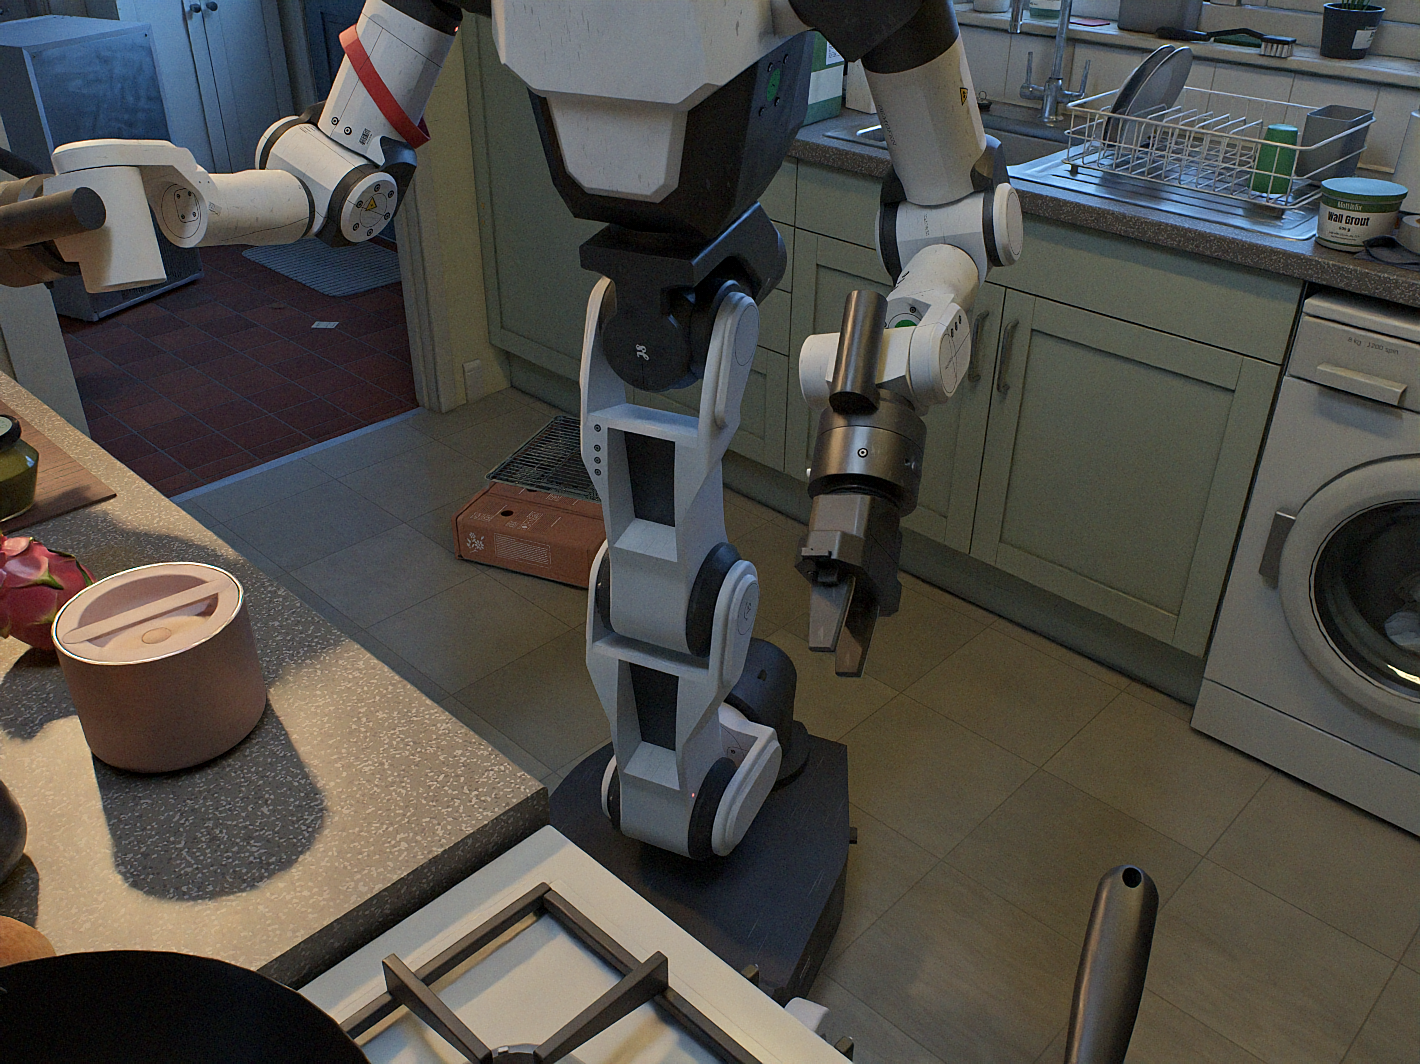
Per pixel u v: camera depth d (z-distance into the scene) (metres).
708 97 1.079
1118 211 1.961
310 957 0.707
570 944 0.727
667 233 1.213
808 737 1.940
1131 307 2.031
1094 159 2.262
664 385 1.292
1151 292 1.996
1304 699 2.048
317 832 0.770
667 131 1.097
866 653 0.943
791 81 1.183
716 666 1.452
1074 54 2.527
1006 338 2.184
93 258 1.013
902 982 1.765
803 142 2.352
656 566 1.411
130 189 1.019
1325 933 1.847
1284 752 2.114
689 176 1.125
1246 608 2.062
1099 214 1.982
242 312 4.034
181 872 0.740
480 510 2.694
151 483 3.030
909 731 2.243
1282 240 1.838
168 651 0.771
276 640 0.945
